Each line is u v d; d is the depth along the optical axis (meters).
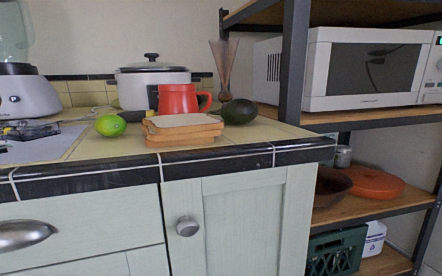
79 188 0.294
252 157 0.348
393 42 0.620
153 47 0.856
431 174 0.884
